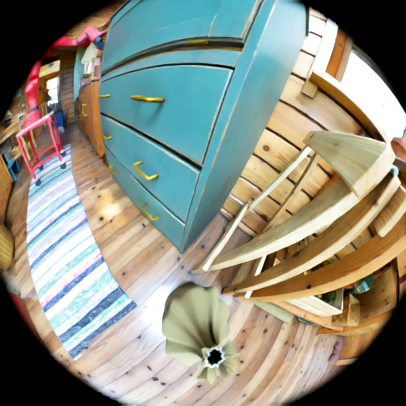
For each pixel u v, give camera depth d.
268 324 0.393
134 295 0.382
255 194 0.621
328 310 0.193
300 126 0.330
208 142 0.189
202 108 0.158
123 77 0.193
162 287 0.451
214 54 0.093
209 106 0.150
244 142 0.284
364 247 0.089
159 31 0.072
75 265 0.329
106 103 0.318
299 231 0.124
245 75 0.098
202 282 0.516
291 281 0.253
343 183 0.080
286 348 0.258
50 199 0.432
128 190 0.601
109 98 0.287
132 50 0.119
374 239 0.069
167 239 0.620
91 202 0.589
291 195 0.407
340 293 0.231
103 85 0.267
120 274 0.420
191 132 0.194
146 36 0.084
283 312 0.430
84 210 0.536
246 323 0.397
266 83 0.149
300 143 0.365
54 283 0.194
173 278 0.495
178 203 0.338
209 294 0.259
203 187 0.248
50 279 0.189
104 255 0.443
